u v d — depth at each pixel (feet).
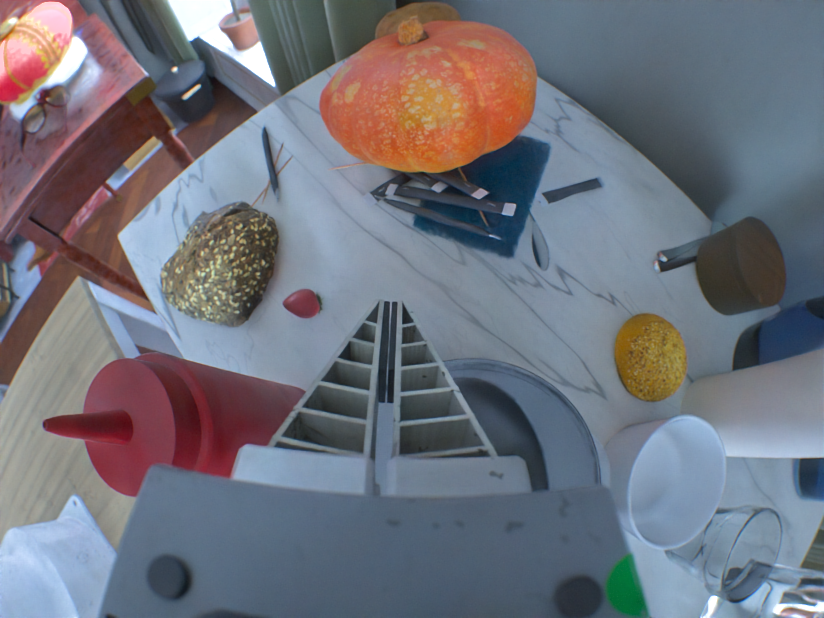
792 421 0.449
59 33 1.160
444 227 0.947
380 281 0.947
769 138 0.714
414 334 0.376
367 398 0.288
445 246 0.980
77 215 3.977
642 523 0.728
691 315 0.941
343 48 1.299
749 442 0.579
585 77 1.157
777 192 0.804
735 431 0.623
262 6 1.481
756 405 0.565
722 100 0.779
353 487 0.205
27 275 3.669
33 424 0.716
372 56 0.746
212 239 0.820
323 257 0.963
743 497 0.763
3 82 0.974
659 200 1.061
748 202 0.940
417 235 0.988
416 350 0.345
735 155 0.873
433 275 0.955
